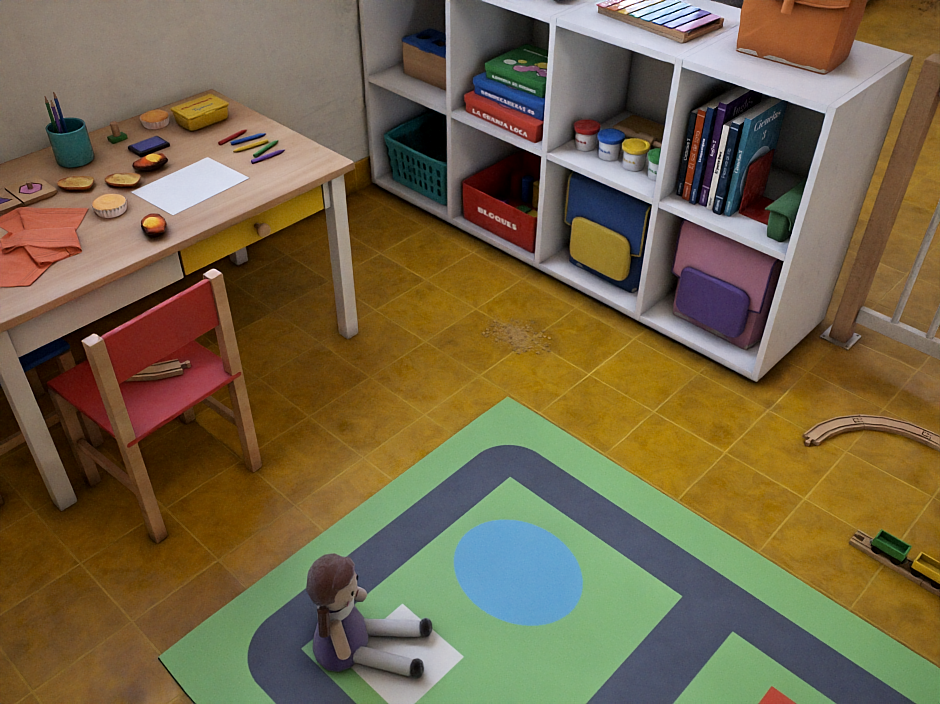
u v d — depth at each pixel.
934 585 1.827
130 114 2.328
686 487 2.043
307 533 1.941
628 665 1.700
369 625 1.728
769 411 2.232
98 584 1.843
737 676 1.684
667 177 2.205
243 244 2.031
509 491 2.023
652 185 2.288
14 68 2.071
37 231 1.847
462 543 1.913
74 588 1.836
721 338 2.388
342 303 2.366
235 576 1.857
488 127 2.532
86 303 1.806
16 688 1.673
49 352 1.934
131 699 1.655
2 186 2.030
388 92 2.892
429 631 1.724
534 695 1.653
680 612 1.787
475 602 1.803
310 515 1.979
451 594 1.817
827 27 1.873
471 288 2.620
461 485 2.036
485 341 2.436
